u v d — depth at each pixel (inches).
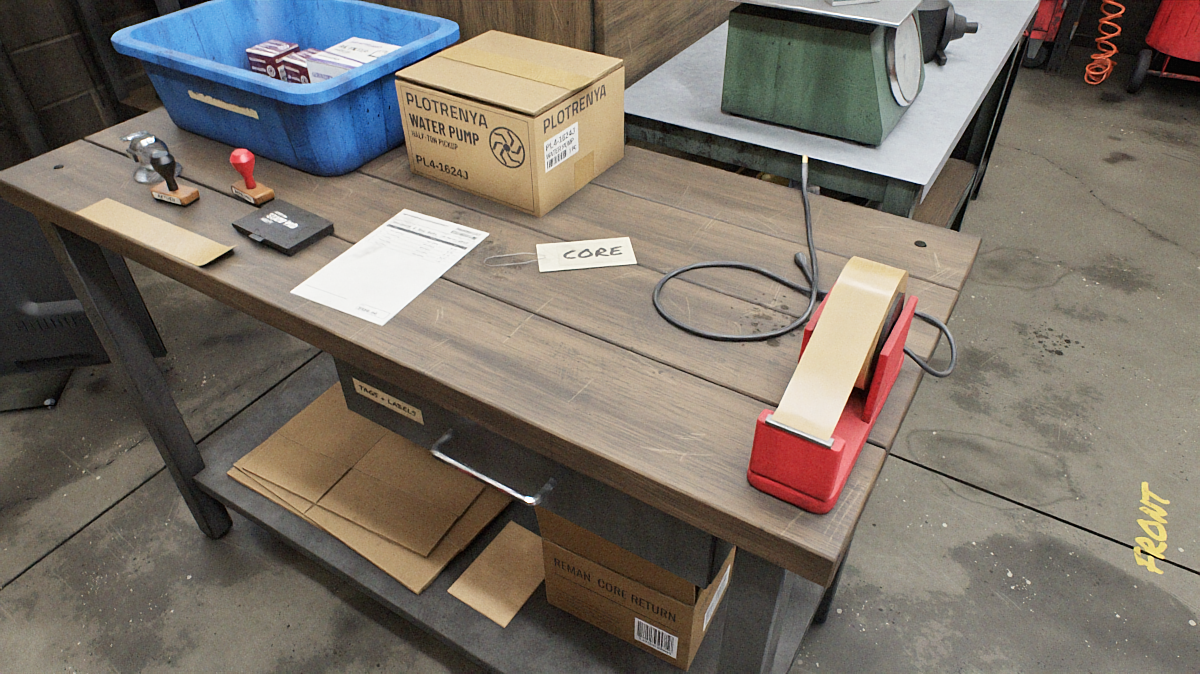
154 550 66.72
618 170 46.32
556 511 34.87
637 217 42.22
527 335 34.67
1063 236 102.30
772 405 31.29
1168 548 65.56
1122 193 110.60
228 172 46.76
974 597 62.30
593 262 38.79
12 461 74.66
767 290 37.00
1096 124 127.72
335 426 65.34
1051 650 58.83
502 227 41.61
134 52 46.87
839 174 44.11
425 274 38.29
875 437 29.74
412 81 42.58
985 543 66.17
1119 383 80.92
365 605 62.46
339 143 44.77
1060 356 84.25
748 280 37.64
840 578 58.96
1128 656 58.39
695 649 49.74
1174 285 93.78
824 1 42.14
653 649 50.00
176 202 43.52
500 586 54.49
